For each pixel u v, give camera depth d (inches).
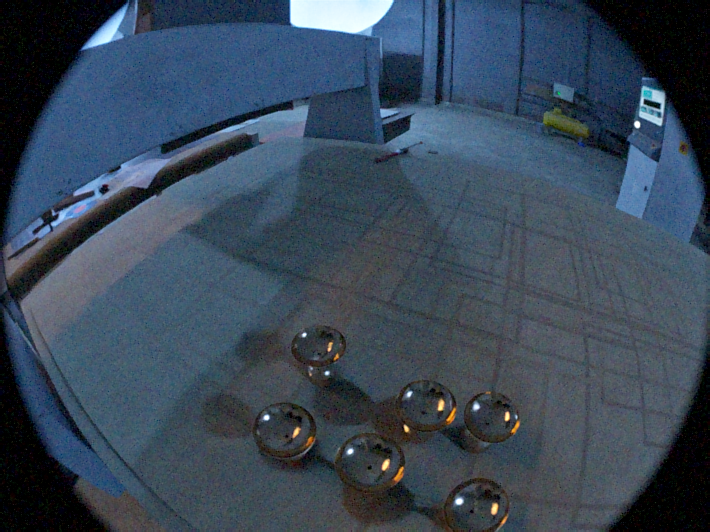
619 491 8.60
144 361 15.49
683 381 12.48
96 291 20.12
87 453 14.35
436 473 11.51
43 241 27.88
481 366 16.00
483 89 312.72
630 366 14.67
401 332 18.04
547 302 19.83
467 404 11.93
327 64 34.92
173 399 13.82
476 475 11.23
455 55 300.77
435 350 16.98
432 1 254.13
